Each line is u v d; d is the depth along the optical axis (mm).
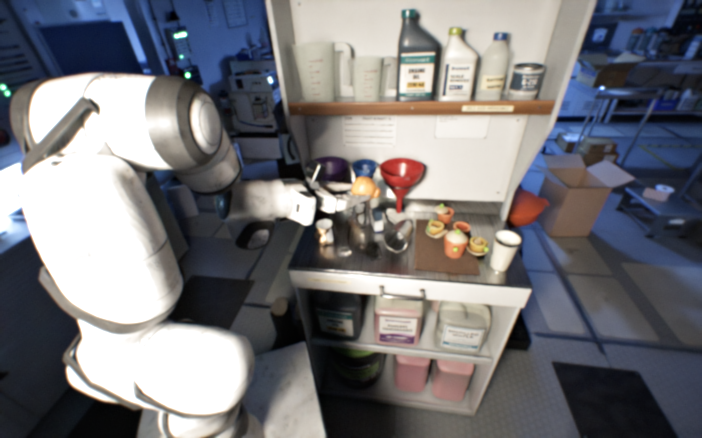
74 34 2261
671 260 2226
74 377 406
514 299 944
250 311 2054
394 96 995
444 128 1036
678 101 4235
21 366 1426
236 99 3667
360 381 1511
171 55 2944
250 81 3516
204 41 3415
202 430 465
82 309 320
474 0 828
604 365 1643
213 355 393
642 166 3365
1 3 1587
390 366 1657
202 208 3137
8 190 1754
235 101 3679
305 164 1120
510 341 1703
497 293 940
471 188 1151
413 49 823
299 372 758
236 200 615
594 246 2386
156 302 351
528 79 818
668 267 2172
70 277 300
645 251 2314
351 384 1541
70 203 277
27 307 1439
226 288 2227
